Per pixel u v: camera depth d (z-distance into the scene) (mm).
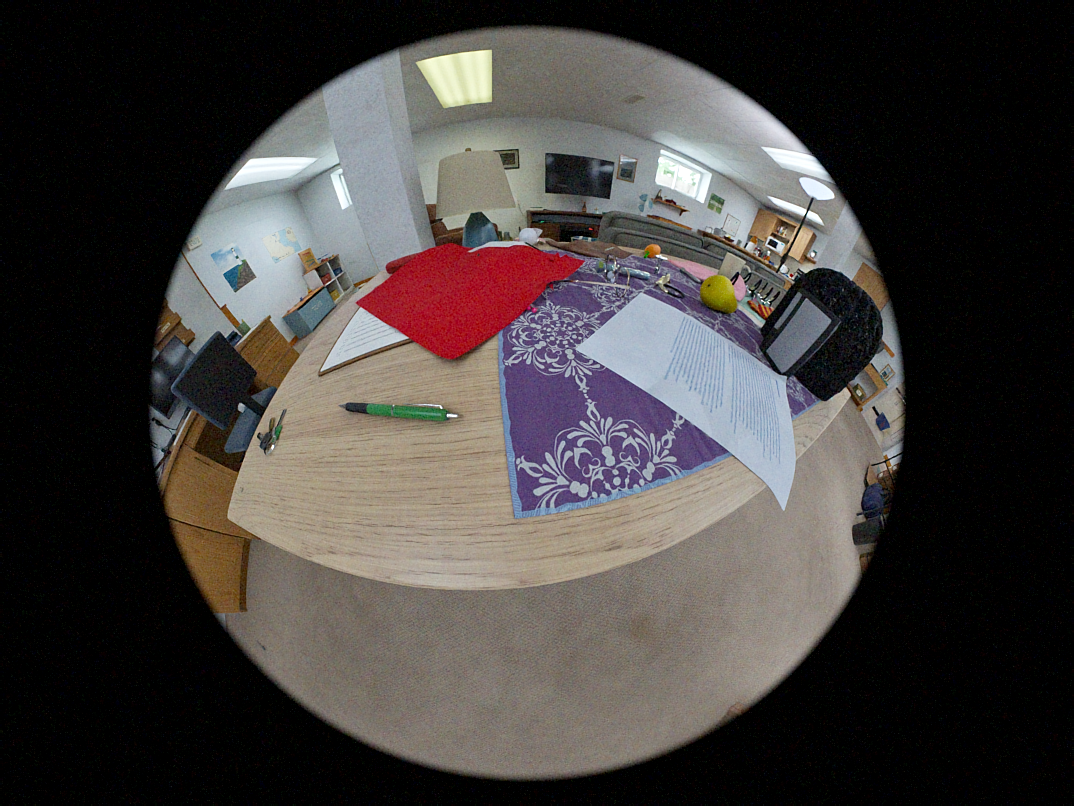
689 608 420
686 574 514
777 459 100
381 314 248
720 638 282
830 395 113
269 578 349
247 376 472
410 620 450
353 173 219
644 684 250
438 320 215
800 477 602
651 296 262
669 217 2440
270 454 116
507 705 246
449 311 228
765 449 108
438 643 406
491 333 197
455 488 113
